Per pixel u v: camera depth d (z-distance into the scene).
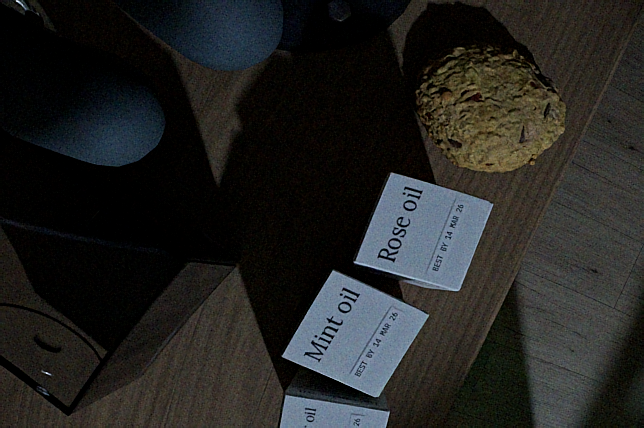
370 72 0.204
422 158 0.223
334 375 0.167
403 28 0.199
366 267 0.164
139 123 0.059
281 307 0.236
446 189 0.153
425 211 0.154
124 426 0.240
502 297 0.252
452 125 0.200
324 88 0.204
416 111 0.209
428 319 0.249
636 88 1.040
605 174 1.105
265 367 0.244
